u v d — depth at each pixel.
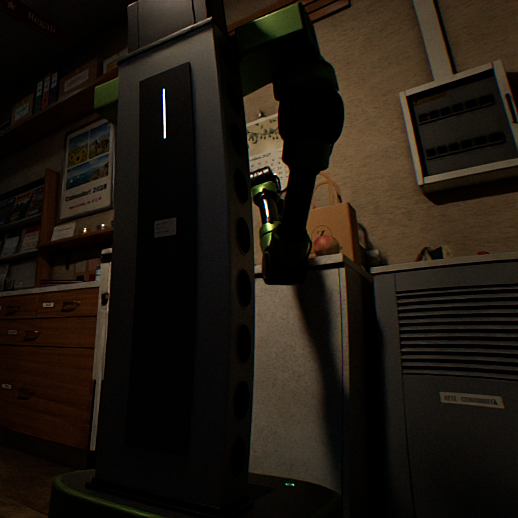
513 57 1.379
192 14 0.897
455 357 1.083
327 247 1.287
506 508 0.952
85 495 0.710
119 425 0.765
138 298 0.809
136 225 0.859
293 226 0.976
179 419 0.684
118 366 0.803
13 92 4.468
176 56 0.885
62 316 2.304
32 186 3.708
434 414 1.085
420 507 1.058
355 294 1.280
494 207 1.326
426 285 1.178
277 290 1.401
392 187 1.607
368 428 1.227
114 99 1.131
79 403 2.052
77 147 3.400
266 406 1.323
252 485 0.792
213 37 0.825
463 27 1.508
